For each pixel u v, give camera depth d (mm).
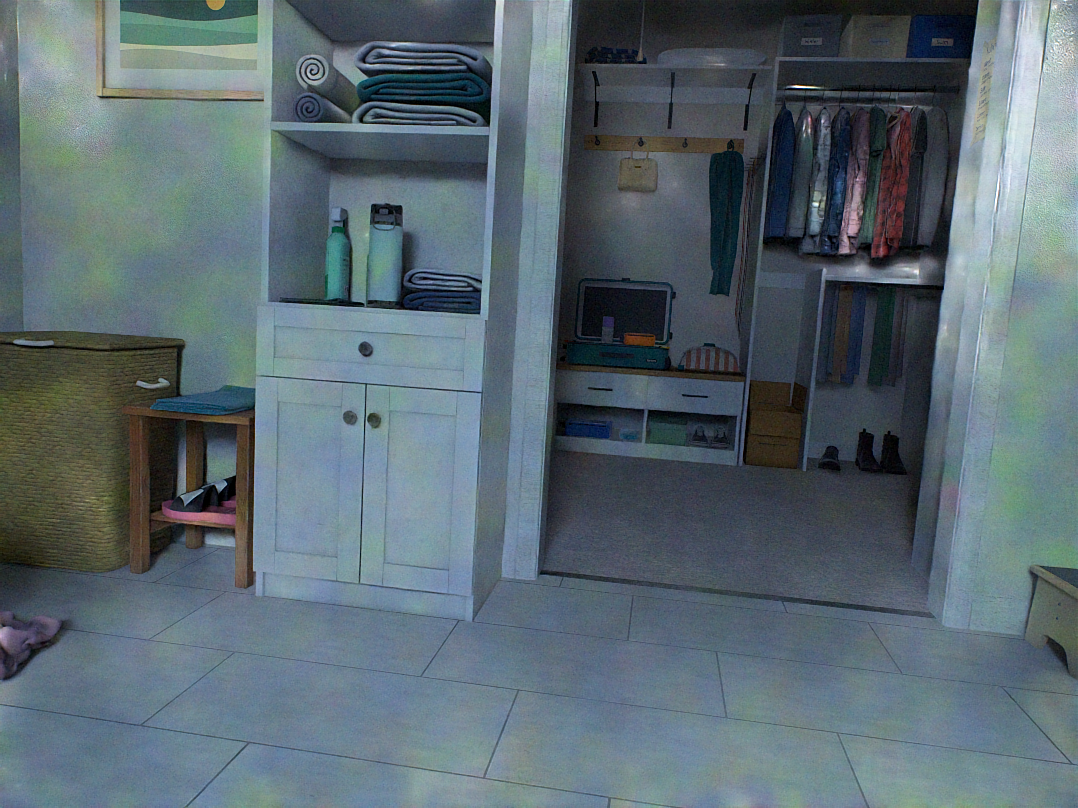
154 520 2100
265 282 1863
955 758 1398
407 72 1836
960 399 2039
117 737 1307
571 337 4745
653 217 4591
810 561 2530
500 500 2106
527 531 2181
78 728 1327
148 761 1246
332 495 1881
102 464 2009
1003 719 1553
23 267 2357
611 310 4639
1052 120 1878
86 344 1956
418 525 1855
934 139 3846
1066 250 1904
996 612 2008
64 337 2016
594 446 4283
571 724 1436
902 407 4487
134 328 2321
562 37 2025
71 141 2288
